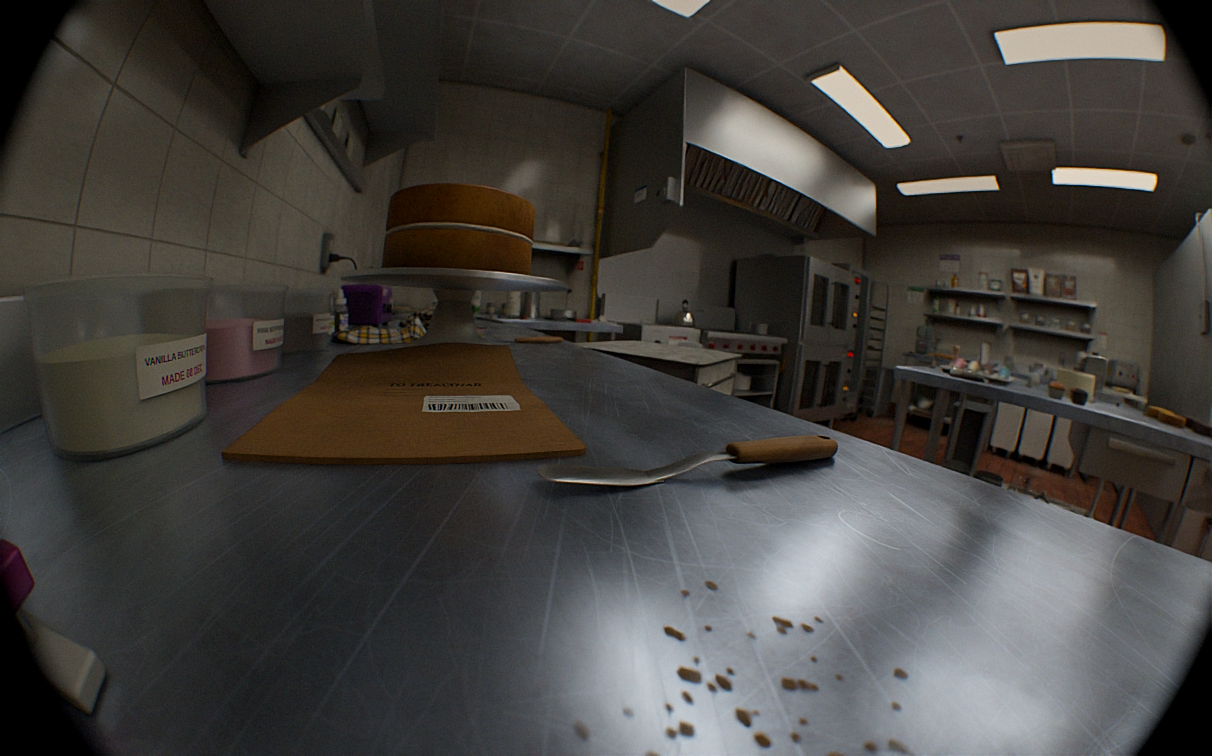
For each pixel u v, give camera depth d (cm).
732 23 145.3
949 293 352.1
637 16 151.0
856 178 272.2
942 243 353.3
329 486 13.0
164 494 7.2
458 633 7.5
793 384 292.7
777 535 13.4
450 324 43.5
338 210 100.4
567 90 241.0
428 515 12.8
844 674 6.1
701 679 6.7
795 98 208.8
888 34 111.0
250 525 8.6
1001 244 273.8
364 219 139.8
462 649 7.0
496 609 8.7
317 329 46.1
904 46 113.9
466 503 14.3
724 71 196.1
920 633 6.7
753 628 8.4
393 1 48.6
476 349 42.0
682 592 10.2
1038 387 95.9
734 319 353.0
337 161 87.3
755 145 212.7
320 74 37.1
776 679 6.4
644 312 306.6
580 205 280.8
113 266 12.8
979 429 168.7
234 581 5.9
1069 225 178.9
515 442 21.0
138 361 8.6
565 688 6.3
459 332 43.9
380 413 22.5
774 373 304.7
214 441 13.2
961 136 168.0
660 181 204.2
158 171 16.7
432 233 35.2
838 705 5.2
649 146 223.0
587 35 171.6
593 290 288.8
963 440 179.7
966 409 178.6
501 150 245.6
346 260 120.4
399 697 5.0
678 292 332.9
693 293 340.4
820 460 21.9
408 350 38.9
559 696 6.1
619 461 20.7
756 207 321.6
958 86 120.7
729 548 12.6
